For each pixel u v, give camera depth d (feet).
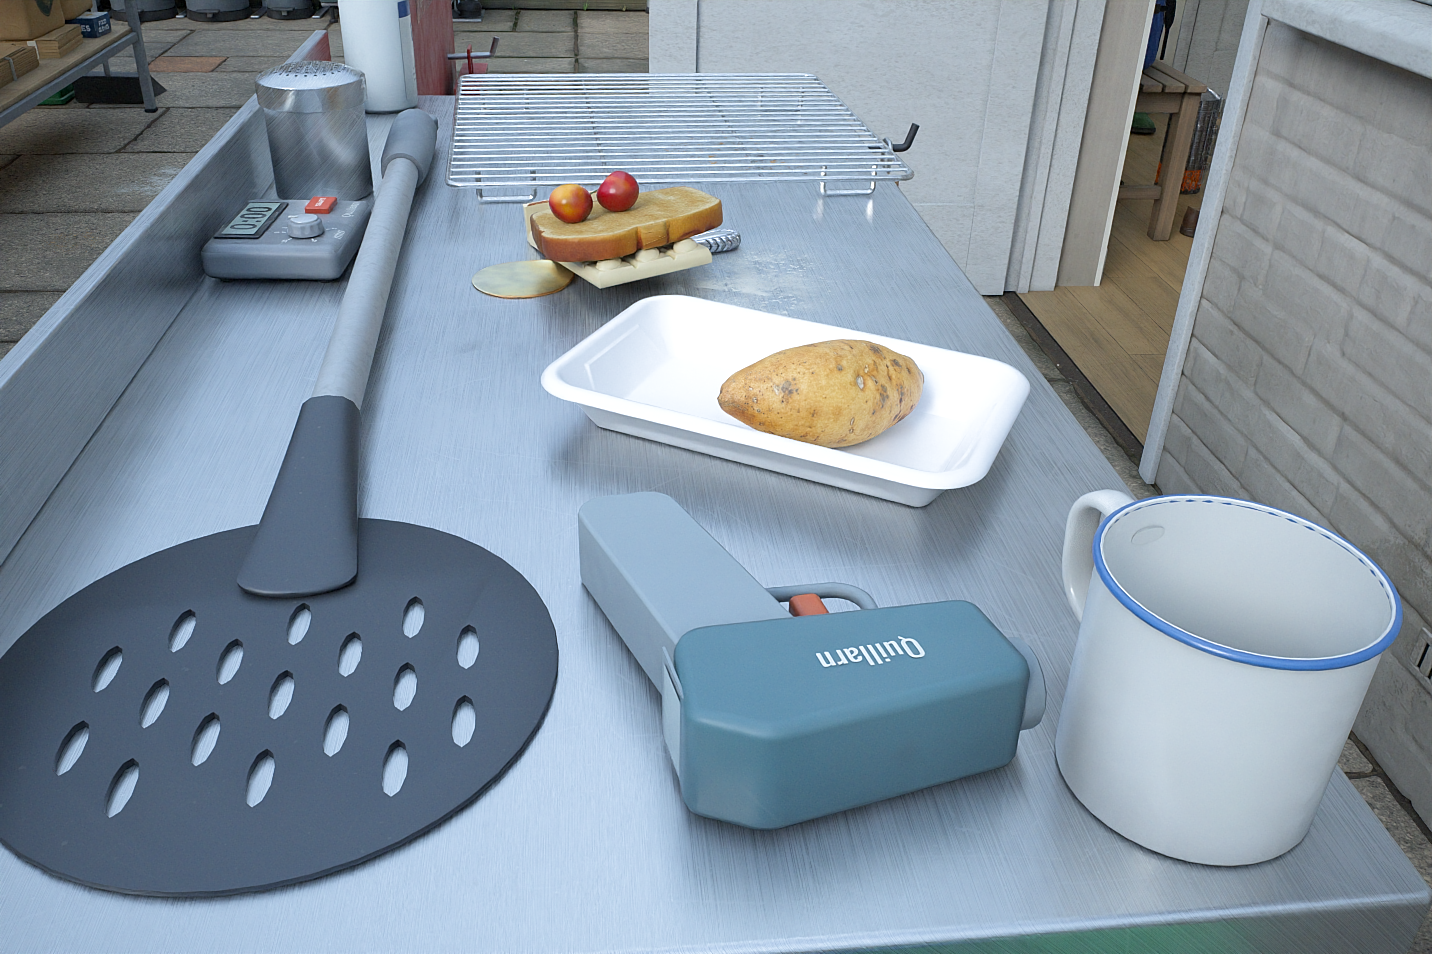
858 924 1.119
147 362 2.092
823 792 1.192
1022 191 9.608
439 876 1.151
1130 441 7.875
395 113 3.601
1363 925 1.176
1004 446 1.929
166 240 2.213
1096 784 1.226
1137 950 1.154
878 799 1.232
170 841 1.161
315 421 1.741
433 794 1.228
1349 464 5.453
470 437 1.897
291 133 2.748
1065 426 1.996
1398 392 5.101
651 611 1.336
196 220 2.388
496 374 2.094
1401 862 1.202
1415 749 5.053
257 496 1.727
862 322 2.344
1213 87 15.629
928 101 9.091
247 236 2.402
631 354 2.061
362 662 1.403
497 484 1.777
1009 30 8.810
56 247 10.253
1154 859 1.198
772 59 8.865
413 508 1.713
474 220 2.786
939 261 2.652
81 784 1.221
